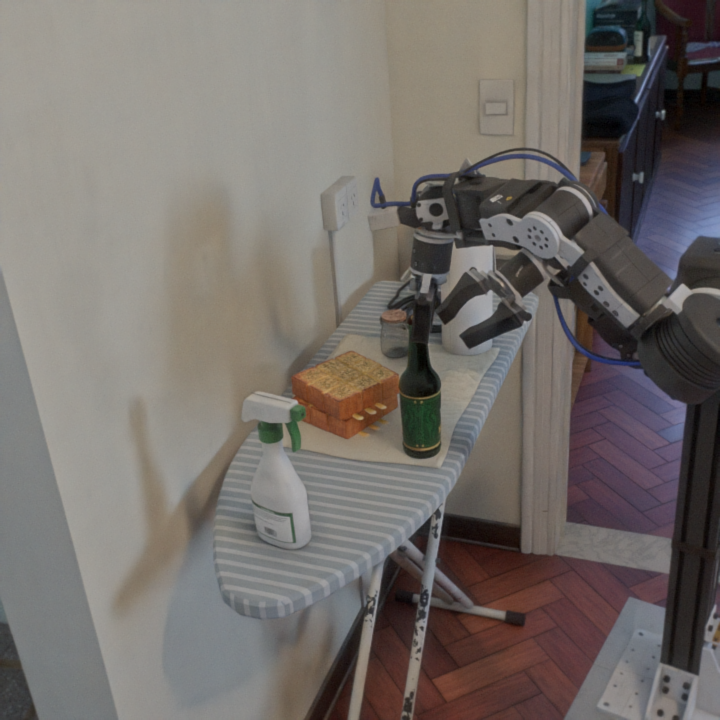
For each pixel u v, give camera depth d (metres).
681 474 1.350
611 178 3.632
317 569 1.270
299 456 1.513
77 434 1.202
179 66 1.336
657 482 2.856
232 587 1.251
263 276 1.654
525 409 2.407
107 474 1.273
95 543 1.263
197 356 1.467
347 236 2.011
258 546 1.322
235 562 1.295
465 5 2.022
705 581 1.406
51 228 1.114
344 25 1.878
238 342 1.591
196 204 1.418
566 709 2.138
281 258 1.716
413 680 1.838
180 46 1.333
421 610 1.860
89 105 1.157
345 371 1.599
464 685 2.220
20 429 1.152
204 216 1.443
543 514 2.545
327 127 1.851
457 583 2.528
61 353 1.155
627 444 3.045
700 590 1.429
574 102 2.106
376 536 1.323
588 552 2.600
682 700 1.519
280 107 1.649
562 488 2.588
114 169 1.218
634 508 2.755
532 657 2.281
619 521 2.710
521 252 1.411
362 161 2.049
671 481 2.856
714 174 5.328
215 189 1.466
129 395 1.303
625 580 2.493
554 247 1.131
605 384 3.385
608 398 3.300
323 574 1.261
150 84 1.274
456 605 2.419
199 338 1.467
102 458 1.258
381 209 1.340
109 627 1.315
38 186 1.086
